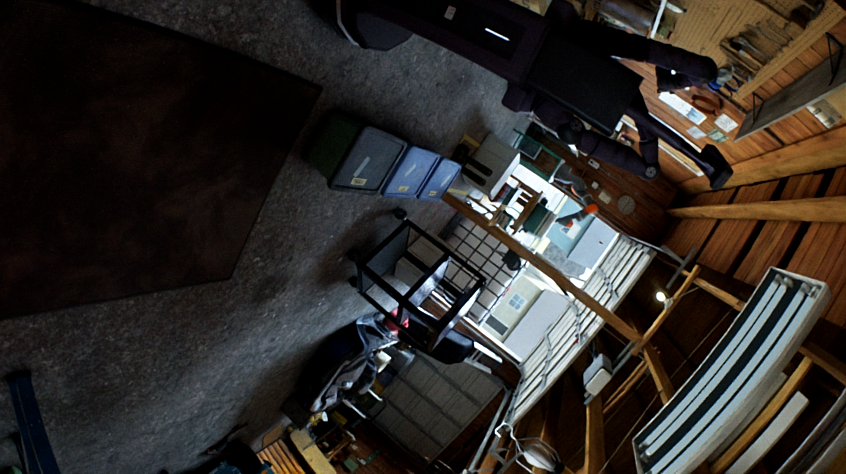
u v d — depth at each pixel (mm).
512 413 4966
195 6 1168
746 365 1349
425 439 7518
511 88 1345
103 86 1072
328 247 3195
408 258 4178
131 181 1401
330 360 4415
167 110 1353
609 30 1210
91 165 1204
